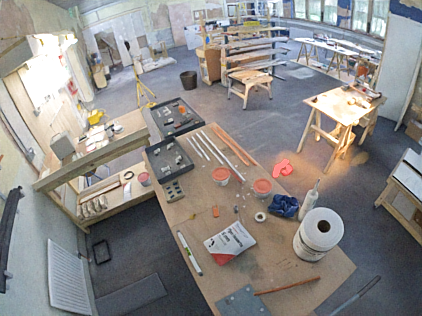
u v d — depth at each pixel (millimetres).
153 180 1201
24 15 1298
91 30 5796
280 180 2203
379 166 2101
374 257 1319
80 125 3340
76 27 4738
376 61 3264
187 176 1195
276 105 3439
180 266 1607
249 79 3189
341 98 2034
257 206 986
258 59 4575
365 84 4066
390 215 1575
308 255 689
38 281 798
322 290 620
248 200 1021
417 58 1800
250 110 3386
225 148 1343
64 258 1221
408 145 2283
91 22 6365
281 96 3689
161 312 1284
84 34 5732
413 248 1209
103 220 2032
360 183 1976
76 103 3433
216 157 1273
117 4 6455
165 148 1416
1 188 812
